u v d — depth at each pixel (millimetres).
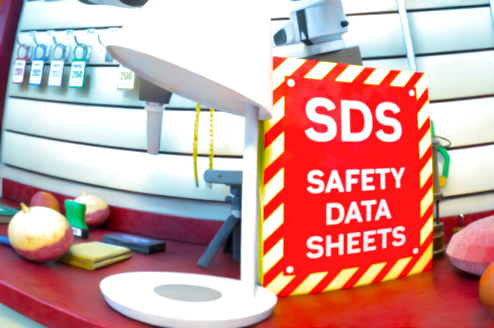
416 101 589
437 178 615
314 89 532
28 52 1006
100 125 888
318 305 368
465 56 819
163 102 602
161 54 362
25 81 973
